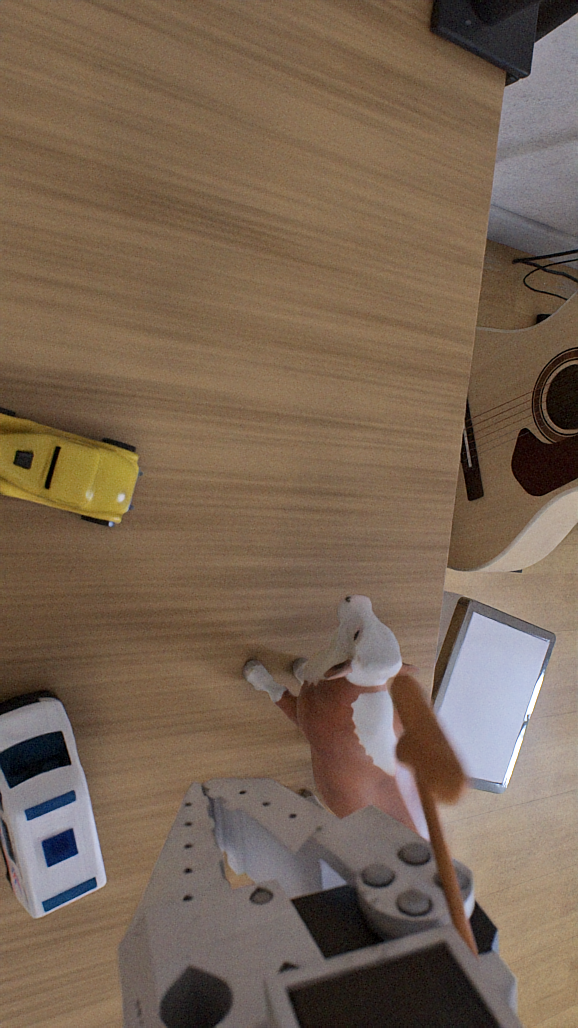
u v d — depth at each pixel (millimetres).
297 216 320
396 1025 100
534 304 1474
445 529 391
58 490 255
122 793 310
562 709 1689
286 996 105
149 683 310
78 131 268
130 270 284
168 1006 127
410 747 54
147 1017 124
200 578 317
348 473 352
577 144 987
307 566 346
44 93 260
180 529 309
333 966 110
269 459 328
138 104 278
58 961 304
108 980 318
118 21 270
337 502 351
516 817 1649
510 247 1419
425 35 344
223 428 314
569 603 1654
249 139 304
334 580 356
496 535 1041
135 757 311
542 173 1094
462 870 145
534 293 1470
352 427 350
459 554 1099
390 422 362
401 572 378
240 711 336
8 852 265
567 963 1829
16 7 252
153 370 294
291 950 133
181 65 285
